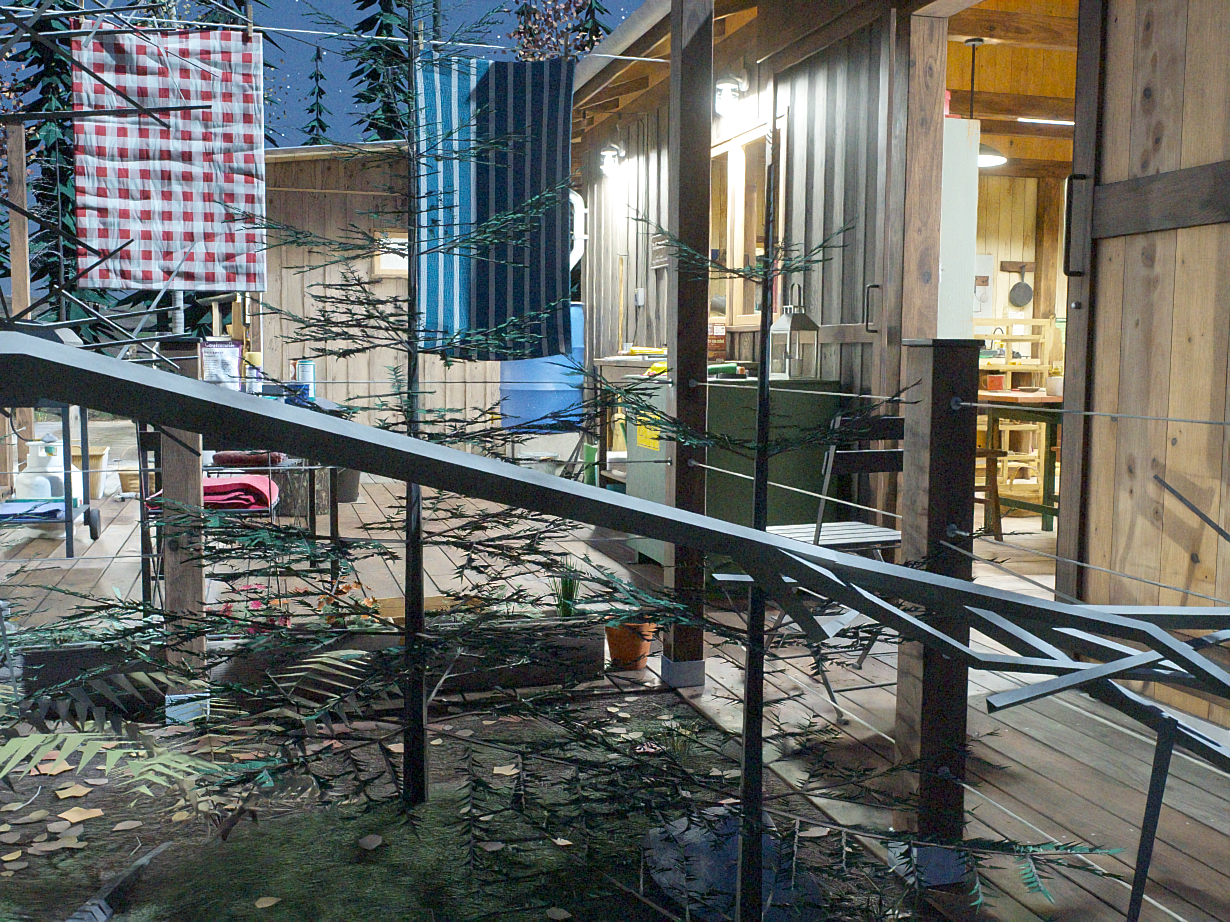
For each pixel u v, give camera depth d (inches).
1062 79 372.71
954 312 180.92
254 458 198.33
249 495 144.86
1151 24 119.99
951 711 81.80
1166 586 61.30
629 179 294.32
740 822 42.77
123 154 118.12
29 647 114.12
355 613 88.78
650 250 279.37
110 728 86.60
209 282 121.22
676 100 126.68
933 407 79.40
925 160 168.70
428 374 402.53
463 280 128.54
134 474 295.09
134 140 118.36
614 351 309.23
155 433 139.08
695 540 6.99
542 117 129.13
